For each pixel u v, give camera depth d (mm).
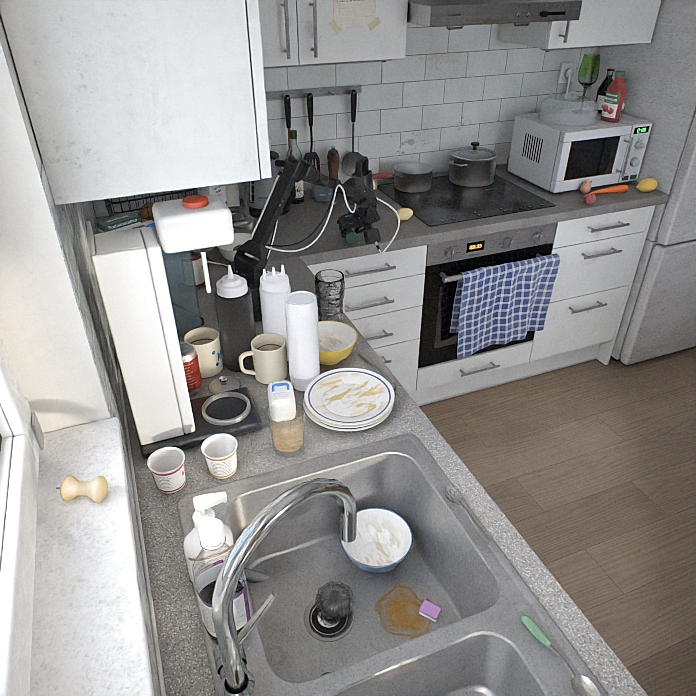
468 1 1924
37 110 800
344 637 1069
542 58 2647
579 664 844
